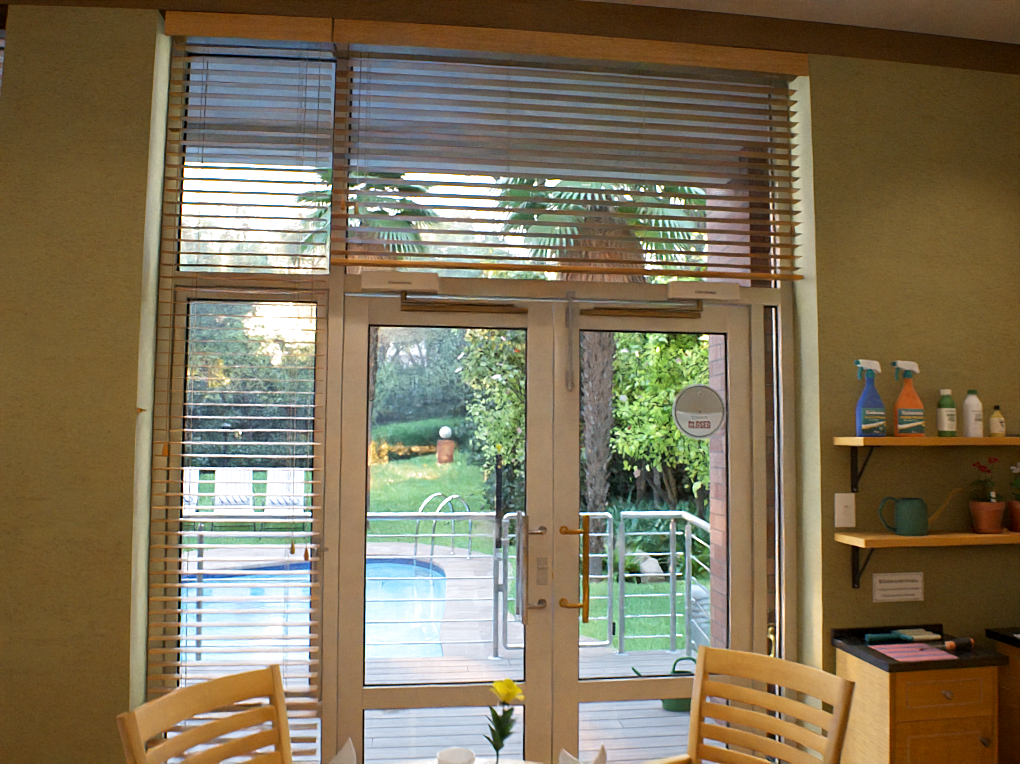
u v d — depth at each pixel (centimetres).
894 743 249.1
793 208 313.0
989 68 311.2
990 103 310.0
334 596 283.3
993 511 280.6
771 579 400.4
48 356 258.7
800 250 307.1
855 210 298.8
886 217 300.3
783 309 312.4
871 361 283.3
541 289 300.7
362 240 283.6
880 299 297.5
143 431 268.6
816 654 288.5
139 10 270.3
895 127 303.6
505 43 285.2
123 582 256.7
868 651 262.3
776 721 213.5
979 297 303.1
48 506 255.3
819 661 286.2
